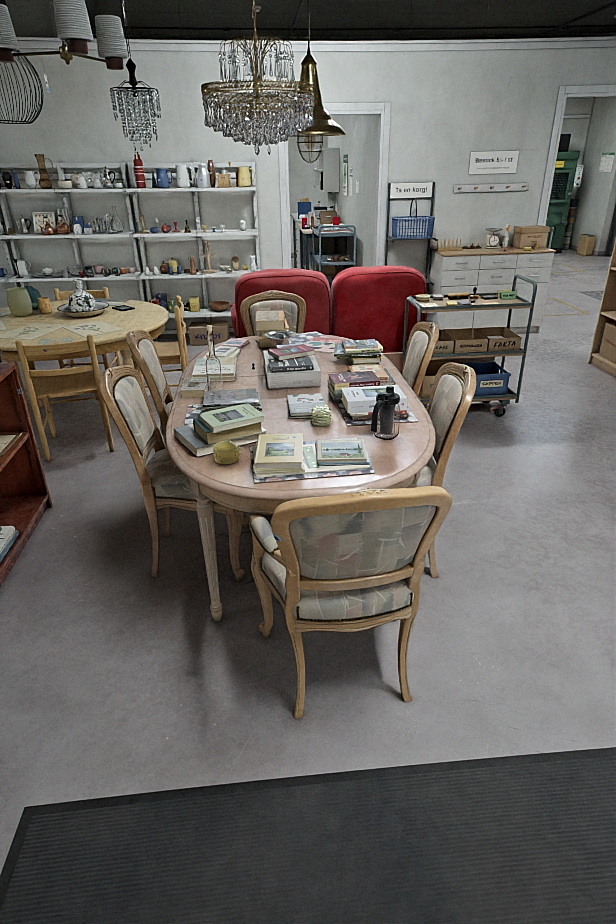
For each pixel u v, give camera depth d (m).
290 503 1.588
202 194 5.991
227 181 5.676
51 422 4.171
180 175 5.671
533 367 5.494
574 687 2.190
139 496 3.475
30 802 1.833
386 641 2.403
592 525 3.139
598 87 5.910
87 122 5.628
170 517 3.264
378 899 1.577
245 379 2.976
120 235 5.742
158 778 1.891
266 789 1.846
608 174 10.814
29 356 3.742
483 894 1.586
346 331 4.642
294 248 10.625
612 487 3.494
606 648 2.360
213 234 5.818
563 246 12.119
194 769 1.916
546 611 2.552
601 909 1.557
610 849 1.686
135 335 3.116
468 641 2.398
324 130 2.759
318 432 2.382
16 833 1.752
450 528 3.129
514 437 4.134
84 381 3.970
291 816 1.771
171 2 7.874
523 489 3.486
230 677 2.248
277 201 6.086
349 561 1.756
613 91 5.939
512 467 3.735
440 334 4.419
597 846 1.693
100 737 2.028
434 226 6.349
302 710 2.075
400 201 6.202
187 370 3.113
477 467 3.741
